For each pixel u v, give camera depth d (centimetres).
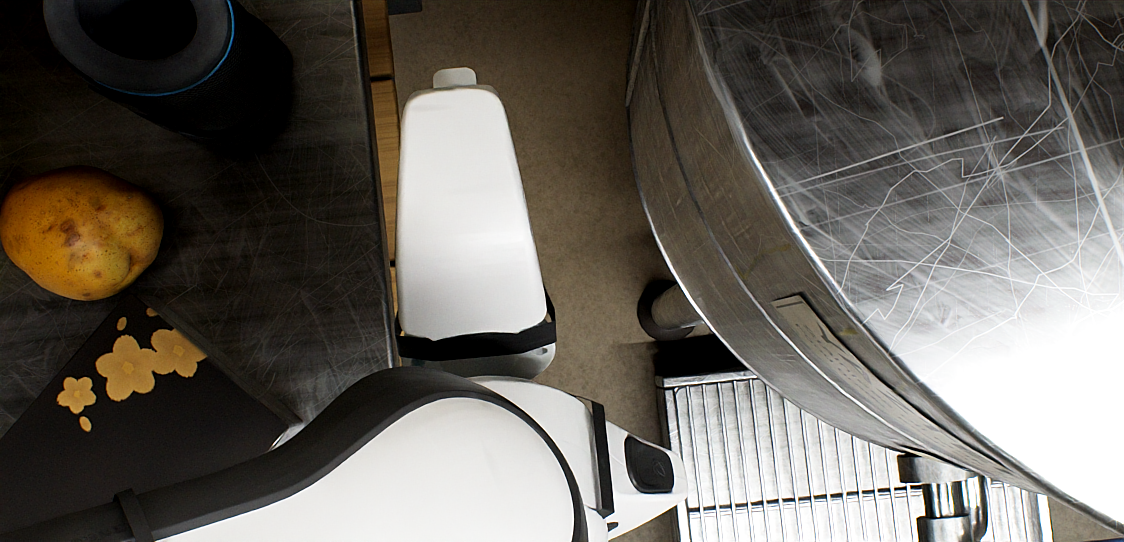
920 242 48.1
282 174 95.3
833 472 169.3
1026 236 47.6
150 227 90.3
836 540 169.0
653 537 179.6
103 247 88.6
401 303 62.0
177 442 89.4
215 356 91.6
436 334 63.9
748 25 48.8
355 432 46.3
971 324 48.1
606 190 181.4
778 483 166.8
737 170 59.4
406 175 60.2
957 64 47.6
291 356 94.8
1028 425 48.2
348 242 95.1
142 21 85.8
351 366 94.7
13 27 95.8
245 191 95.3
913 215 48.1
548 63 182.1
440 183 60.1
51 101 95.6
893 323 48.5
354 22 95.7
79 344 94.9
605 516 61.7
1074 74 47.1
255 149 95.4
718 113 58.3
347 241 95.1
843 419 93.6
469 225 59.6
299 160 95.3
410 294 61.3
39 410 89.5
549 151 181.6
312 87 95.5
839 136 48.4
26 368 94.9
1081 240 47.4
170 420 89.4
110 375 89.6
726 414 169.7
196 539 42.8
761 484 166.9
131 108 78.9
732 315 89.6
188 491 43.4
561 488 48.5
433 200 59.8
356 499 45.1
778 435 169.5
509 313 63.1
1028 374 48.1
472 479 46.5
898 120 48.0
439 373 50.1
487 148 60.6
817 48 48.4
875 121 48.1
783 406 167.3
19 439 89.5
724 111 49.6
